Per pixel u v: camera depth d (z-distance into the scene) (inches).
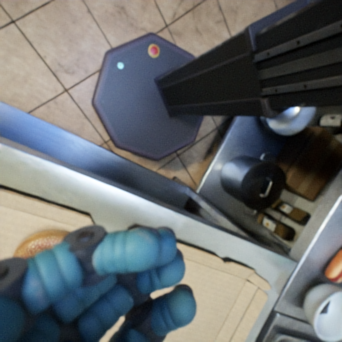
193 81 27.51
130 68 38.55
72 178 15.66
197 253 19.60
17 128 36.63
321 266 25.03
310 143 47.93
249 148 51.25
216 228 20.24
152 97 40.65
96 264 2.52
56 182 15.44
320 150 48.54
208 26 50.37
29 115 36.65
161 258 3.16
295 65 14.42
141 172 43.97
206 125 55.69
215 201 52.07
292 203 59.46
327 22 12.03
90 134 48.63
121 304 3.57
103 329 3.45
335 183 24.45
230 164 48.68
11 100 43.57
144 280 3.67
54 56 43.79
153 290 3.73
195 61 24.90
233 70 19.73
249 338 24.47
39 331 2.56
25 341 2.43
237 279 22.05
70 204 16.04
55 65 44.14
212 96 25.04
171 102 38.72
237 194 45.23
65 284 2.38
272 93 16.97
